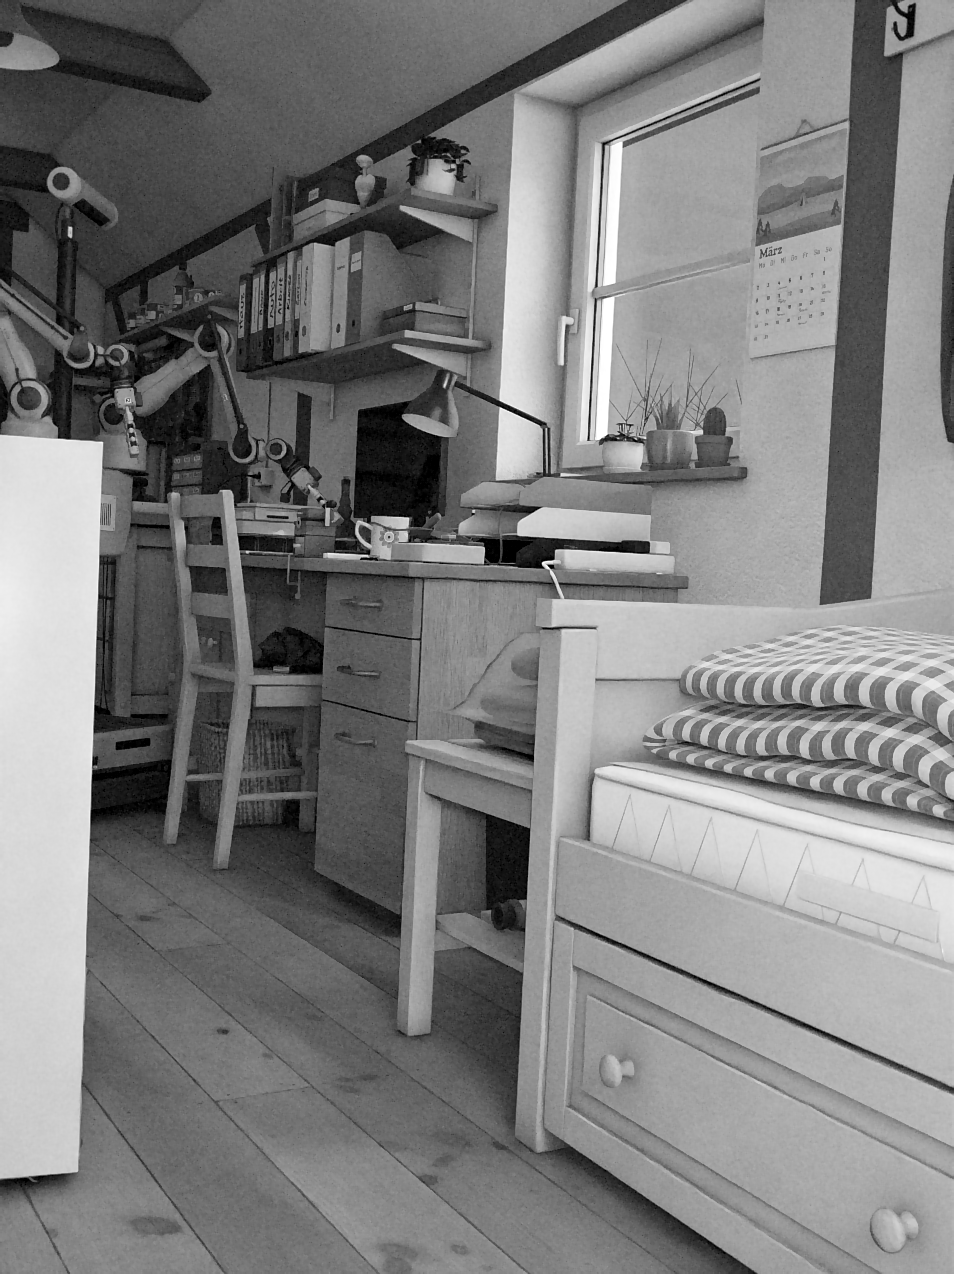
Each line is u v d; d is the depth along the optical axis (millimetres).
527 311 3825
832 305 2705
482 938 2092
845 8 2699
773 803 1485
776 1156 1391
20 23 3691
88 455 1564
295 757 4148
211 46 4653
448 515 4040
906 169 2558
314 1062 2043
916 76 2541
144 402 4046
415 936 2163
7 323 3733
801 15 2804
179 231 6078
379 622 2814
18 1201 1564
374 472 4080
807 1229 1360
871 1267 1280
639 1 3276
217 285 5793
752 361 2914
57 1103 1597
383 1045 2129
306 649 3519
